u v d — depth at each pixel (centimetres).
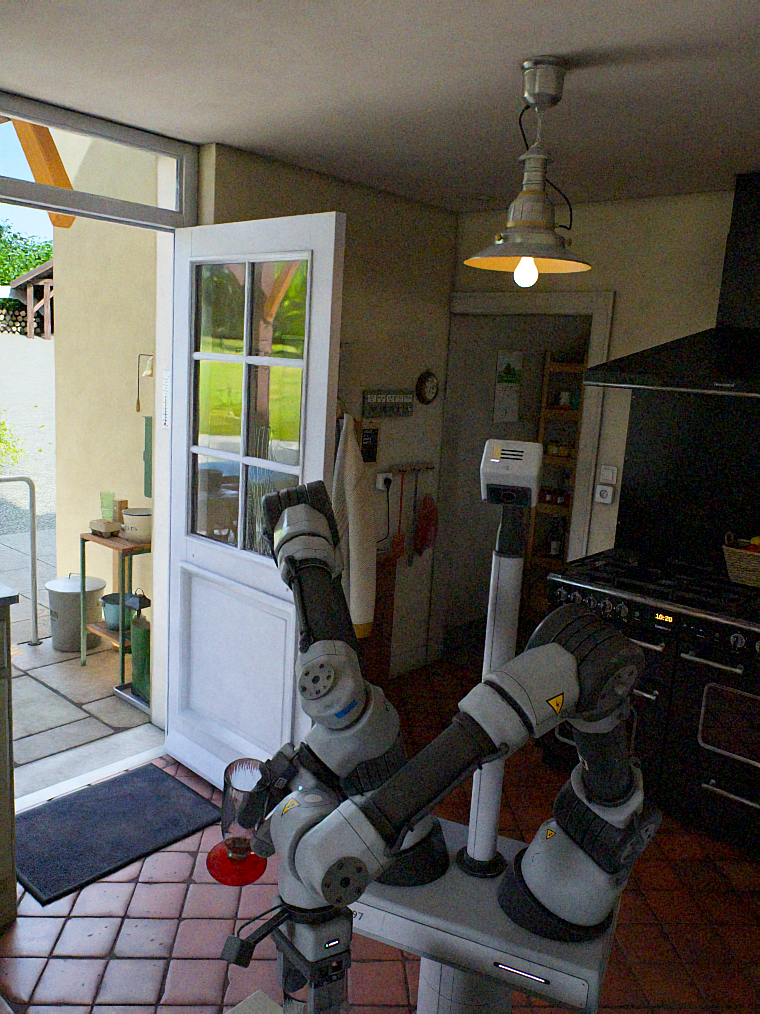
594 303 372.8
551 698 89.5
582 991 122.3
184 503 317.2
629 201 358.7
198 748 326.6
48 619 498.4
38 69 231.7
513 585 134.8
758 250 299.9
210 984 221.6
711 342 306.9
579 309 377.7
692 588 310.7
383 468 406.7
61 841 279.2
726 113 233.8
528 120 252.0
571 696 90.8
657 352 315.5
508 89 224.6
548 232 204.0
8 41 210.9
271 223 268.1
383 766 140.7
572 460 500.3
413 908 133.3
